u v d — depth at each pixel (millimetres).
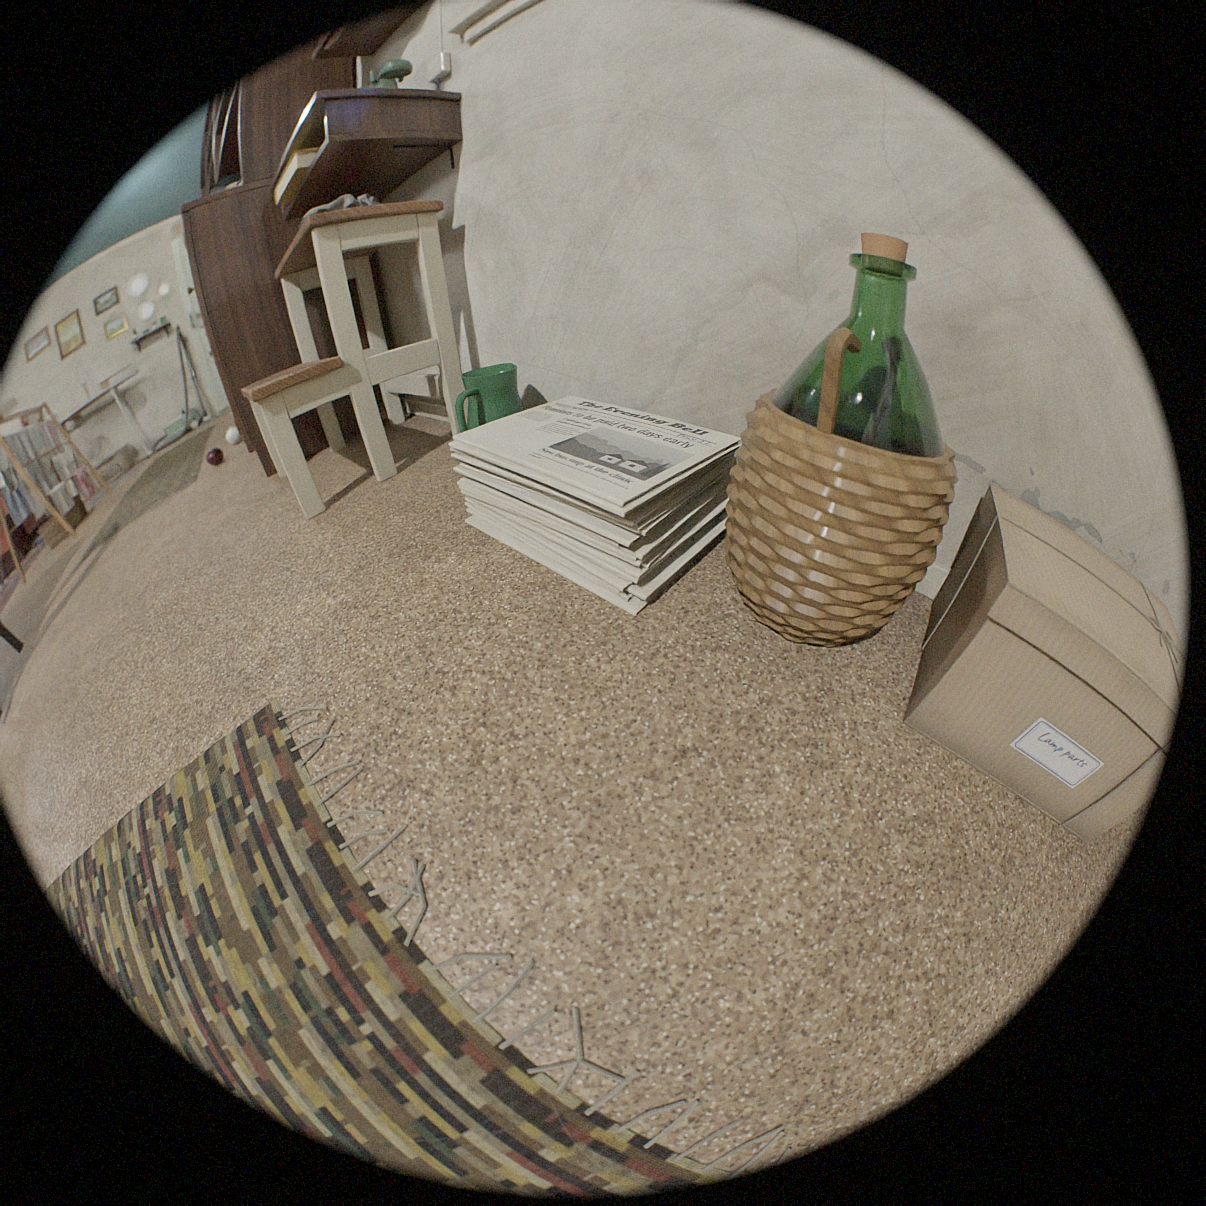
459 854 224
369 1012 131
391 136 321
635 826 234
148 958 100
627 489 329
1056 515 206
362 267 689
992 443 237
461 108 344
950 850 169
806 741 264
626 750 278
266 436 734
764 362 381
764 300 335
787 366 364
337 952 159
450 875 212
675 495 365
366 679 341
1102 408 119
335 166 356
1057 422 170
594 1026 136
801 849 204
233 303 557
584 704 312
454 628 385
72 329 1139
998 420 222
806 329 324
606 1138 73
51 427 958
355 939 169
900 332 255
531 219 448
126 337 1723
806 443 225
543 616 390
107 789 211
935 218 157
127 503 1104
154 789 228
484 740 291
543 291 526
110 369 1735
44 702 280
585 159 333
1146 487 98
